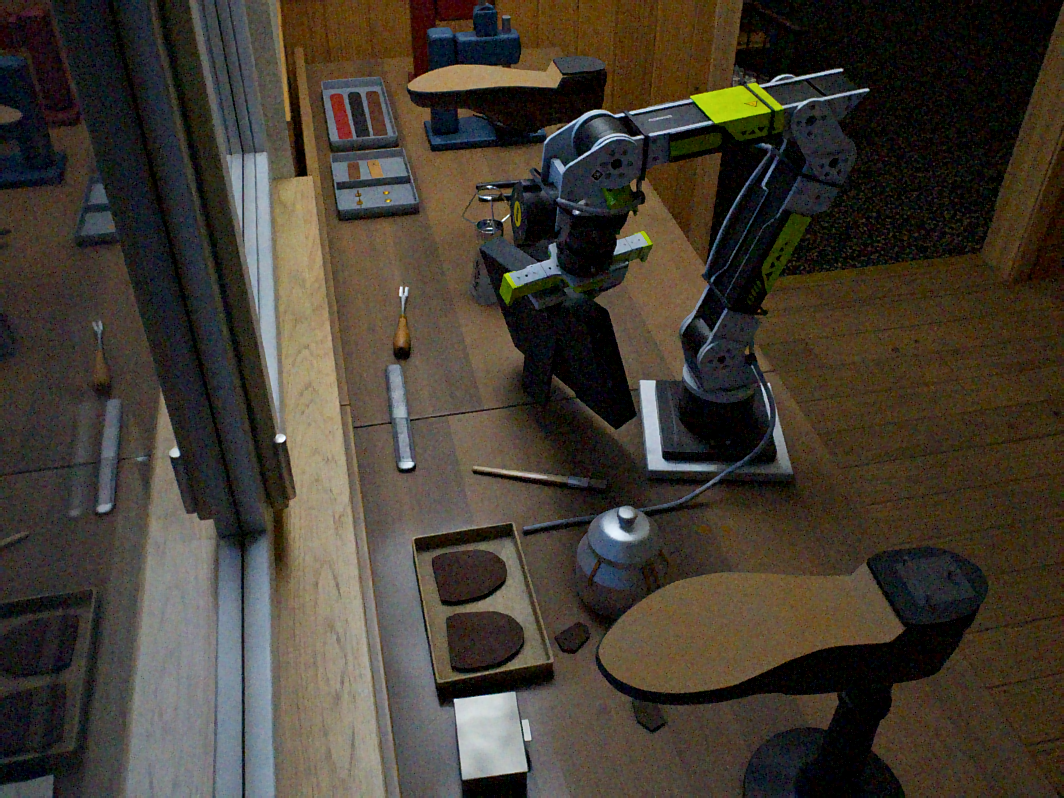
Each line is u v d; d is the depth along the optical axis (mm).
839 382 2870
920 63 4766
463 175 1885
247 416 964
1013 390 2852
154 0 711
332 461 1172
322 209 1697
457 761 957
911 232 3533
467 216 1766
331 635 980
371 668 954
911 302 3191
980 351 2994
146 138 745
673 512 1215
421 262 1646
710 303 1201
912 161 3963
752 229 1146
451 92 1444
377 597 1109
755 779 933
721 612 722
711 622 715
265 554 994
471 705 973
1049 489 2543
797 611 729
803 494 1242
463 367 1431
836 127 1041
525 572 1115
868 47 4919
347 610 1004
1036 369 2930
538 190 1024
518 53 1911
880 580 737
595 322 1141
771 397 1189
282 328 1375
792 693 753
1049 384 2876
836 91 1035
